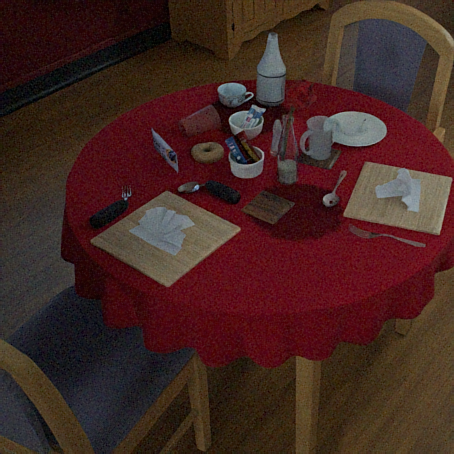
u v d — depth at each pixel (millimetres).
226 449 2203
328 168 2068
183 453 2182
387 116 2319
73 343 1852
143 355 1845
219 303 1638
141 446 2189
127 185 1945
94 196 1899
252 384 2396
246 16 4097
